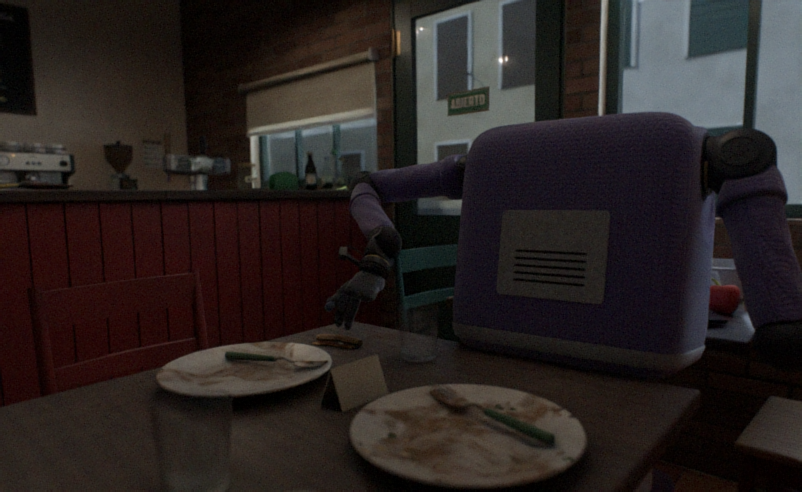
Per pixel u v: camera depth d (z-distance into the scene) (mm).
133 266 2019
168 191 2048
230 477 558
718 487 1897
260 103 3646
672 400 751
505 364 921
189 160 2385
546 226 930
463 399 712
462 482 499
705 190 951
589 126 912
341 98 3103
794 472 1180
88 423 698
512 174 978
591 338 874
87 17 3824
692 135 844
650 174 842
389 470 527
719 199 909
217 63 3996
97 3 3866
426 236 2808
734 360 1896
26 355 1782
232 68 3872
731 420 1919
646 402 745
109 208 1944
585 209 895
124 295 1271
